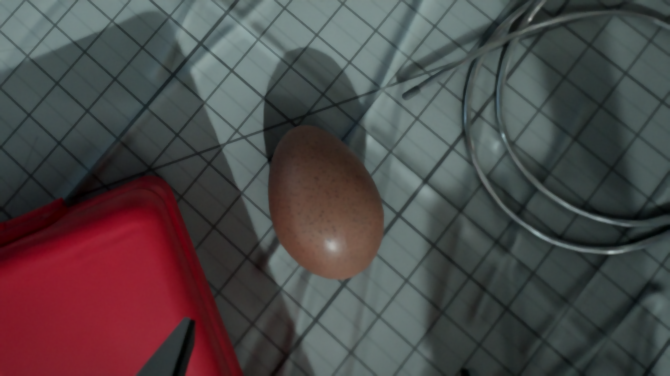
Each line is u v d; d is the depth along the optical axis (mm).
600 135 346
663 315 330
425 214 342
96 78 362
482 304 334
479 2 360
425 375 329
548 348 329
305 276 340
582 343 329
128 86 360
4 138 358
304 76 357
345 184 294
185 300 263
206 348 260
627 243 336
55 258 265
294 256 303
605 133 346
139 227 266
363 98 354
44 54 365
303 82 357
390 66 356
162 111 357
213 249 344
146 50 363
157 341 258
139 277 262
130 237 265
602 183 342
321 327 335
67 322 260
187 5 367
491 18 359
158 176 351
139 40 364
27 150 356
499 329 332
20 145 357
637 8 356
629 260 335
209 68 360
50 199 352
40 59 365
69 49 365
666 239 333
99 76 362
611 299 332
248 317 337
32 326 261
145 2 368
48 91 361
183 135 354
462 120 350
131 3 368
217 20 364
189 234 346
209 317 288
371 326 334
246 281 340
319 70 357
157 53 363
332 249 288
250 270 341
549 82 351
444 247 339
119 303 261
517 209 341
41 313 261
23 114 360
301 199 295
